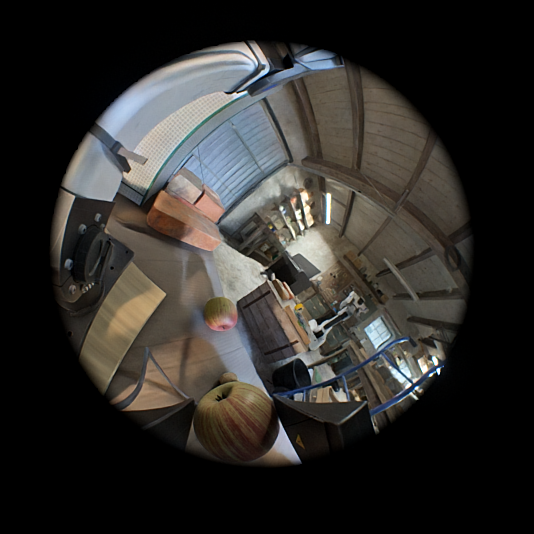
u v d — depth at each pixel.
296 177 2.051
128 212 0.144
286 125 1.118
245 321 1.022
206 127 0.181
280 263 2.880
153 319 0.107
